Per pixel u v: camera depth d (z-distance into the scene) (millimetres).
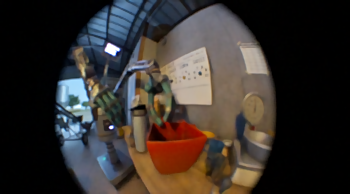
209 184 128
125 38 1515
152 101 329
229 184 63
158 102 834
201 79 529
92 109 484
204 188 120
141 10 635
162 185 155
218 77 418
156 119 298
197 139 161
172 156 165
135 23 1014
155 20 992
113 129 715
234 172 97
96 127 537
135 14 694
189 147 164
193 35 497
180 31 615
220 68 388
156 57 1097
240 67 248
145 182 161
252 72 172
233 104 345
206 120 538
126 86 1793
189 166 192
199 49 481
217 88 440
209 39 382
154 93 367
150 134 218
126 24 967
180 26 591
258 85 151
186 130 326
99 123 548
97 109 525
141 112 299
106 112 238
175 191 132
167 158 165
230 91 355
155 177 187
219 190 81
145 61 416
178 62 709
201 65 505
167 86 274
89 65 192
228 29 192
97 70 2688
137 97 658
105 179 523
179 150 162
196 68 550
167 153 160
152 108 316
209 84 477
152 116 307
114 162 706
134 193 510
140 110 296
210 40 378
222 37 277
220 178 131
